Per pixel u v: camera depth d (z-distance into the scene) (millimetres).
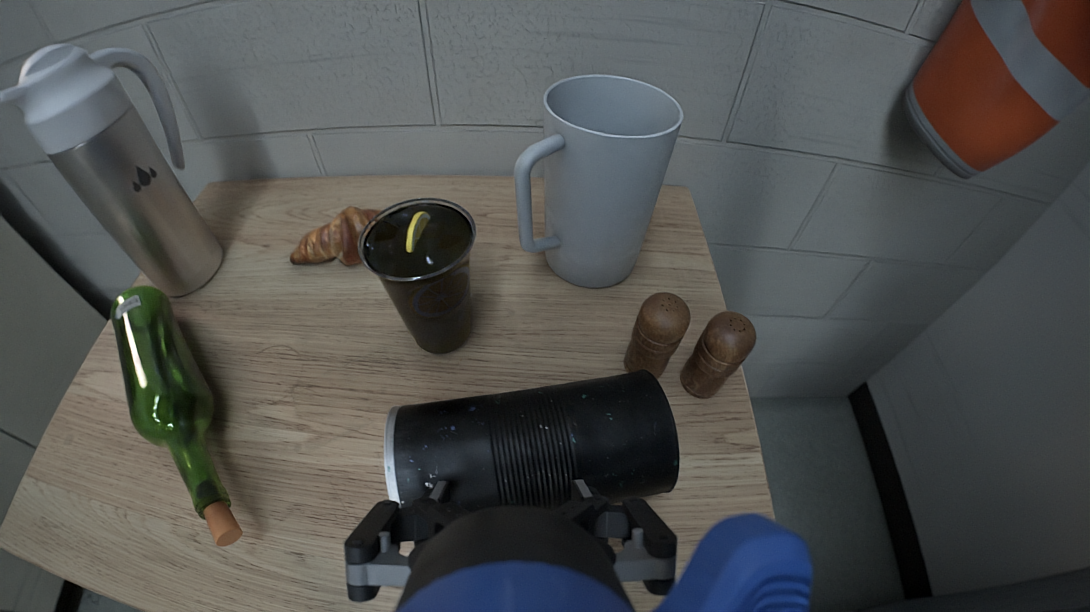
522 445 276
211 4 408
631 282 497
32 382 681
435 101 536
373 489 344
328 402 393
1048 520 519
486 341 442
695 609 85
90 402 368
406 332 446
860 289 803
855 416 1161
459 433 279
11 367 629
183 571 282
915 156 542
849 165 573
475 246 527
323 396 396
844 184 602
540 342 443
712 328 346
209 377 401
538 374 420
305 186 604
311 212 566
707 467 364
